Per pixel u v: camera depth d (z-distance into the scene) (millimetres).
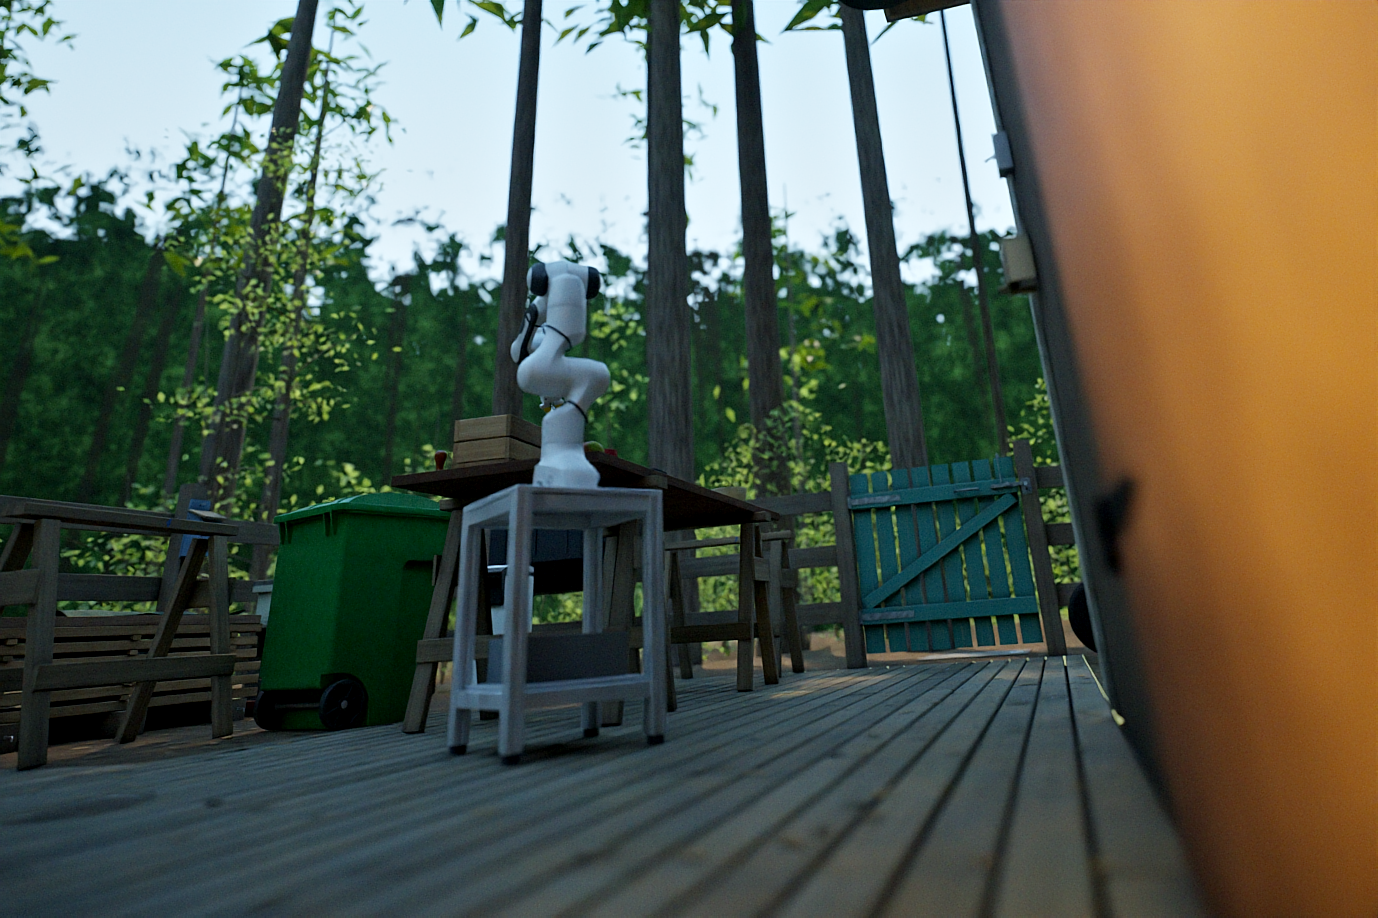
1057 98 685
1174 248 349
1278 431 251
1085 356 867
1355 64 159
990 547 4989
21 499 4008
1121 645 1433
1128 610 1166
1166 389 428
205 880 1034
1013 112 1784
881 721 2204
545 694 1946
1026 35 861
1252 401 273
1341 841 263
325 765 2074
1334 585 226
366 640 3213
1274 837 362
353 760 2128
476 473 2813
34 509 2748
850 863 917
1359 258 173
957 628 4882
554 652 2059
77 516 2875
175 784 1921
